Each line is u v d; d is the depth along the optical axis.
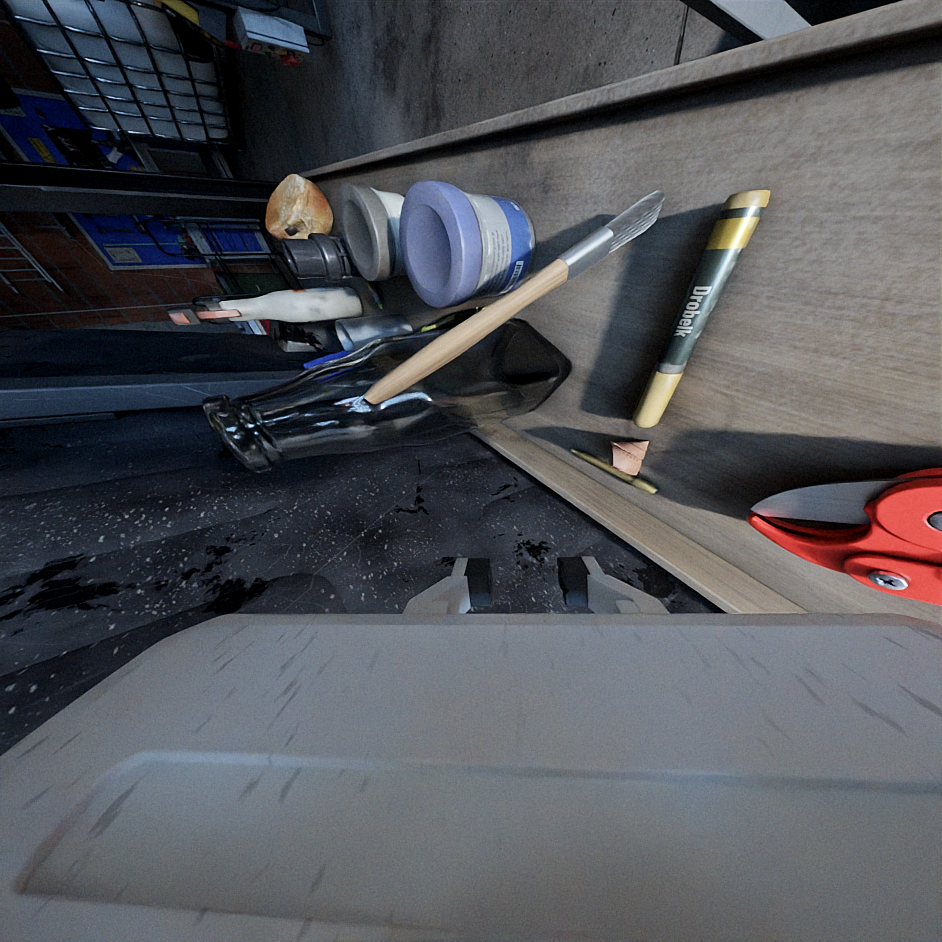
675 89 0.121
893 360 0.117
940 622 0.145
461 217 0.172
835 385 0.133
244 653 0.074
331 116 1.725
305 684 0.064
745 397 0.161
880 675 0.060
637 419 0.200
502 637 0.075
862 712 0.053
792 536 0.155
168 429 0.338
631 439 0.230
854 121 0.099
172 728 0.057
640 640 0.071
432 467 0.364
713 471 0.194
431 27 1.031
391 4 1.102
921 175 0.095
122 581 0.196
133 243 4.216
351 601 0.209
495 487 0.351
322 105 1.739
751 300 0.140
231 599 0.196
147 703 0.062
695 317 0.149
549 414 0.289
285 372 0.422
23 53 3.264
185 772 0.051
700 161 0.131
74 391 0.302
